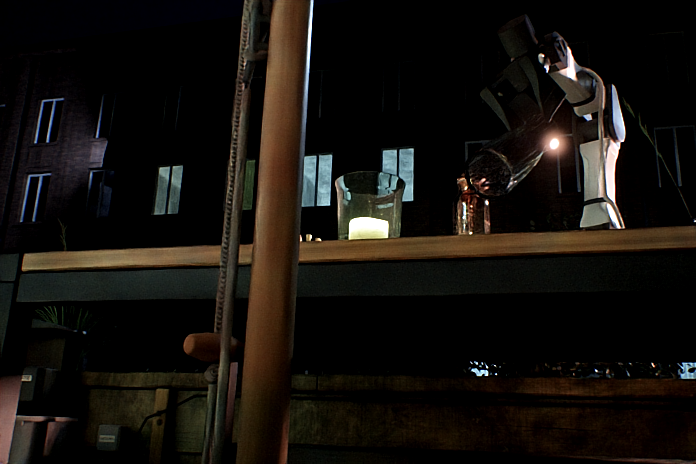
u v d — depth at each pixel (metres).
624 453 1.812
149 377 2.215
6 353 1.007
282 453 0.492
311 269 0.915
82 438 2.246
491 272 0.850
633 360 1.521
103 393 2.273
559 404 1.877
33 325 2.188
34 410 2.184
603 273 0.814
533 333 1.495
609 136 1.376
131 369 2.396
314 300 0.917
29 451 1.646
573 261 0.828
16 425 1.650
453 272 0.863
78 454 2.231
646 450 1.800
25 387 2.103
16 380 1.025
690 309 1.155
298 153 0.557
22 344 1.040
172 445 2.153
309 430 2.051
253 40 0.592
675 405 1.803
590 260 0.823
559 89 1.127
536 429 1.885
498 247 0.853
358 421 2.021
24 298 1.025
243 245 0.948
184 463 2.126
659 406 1.811
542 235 0.843
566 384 1.874
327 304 1.229
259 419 0.490
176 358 2.316
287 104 0.562
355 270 0.898
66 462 2.233
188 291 0.955
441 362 2.243
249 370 0.504
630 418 1.831
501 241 0.854
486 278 0.850
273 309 0.513
